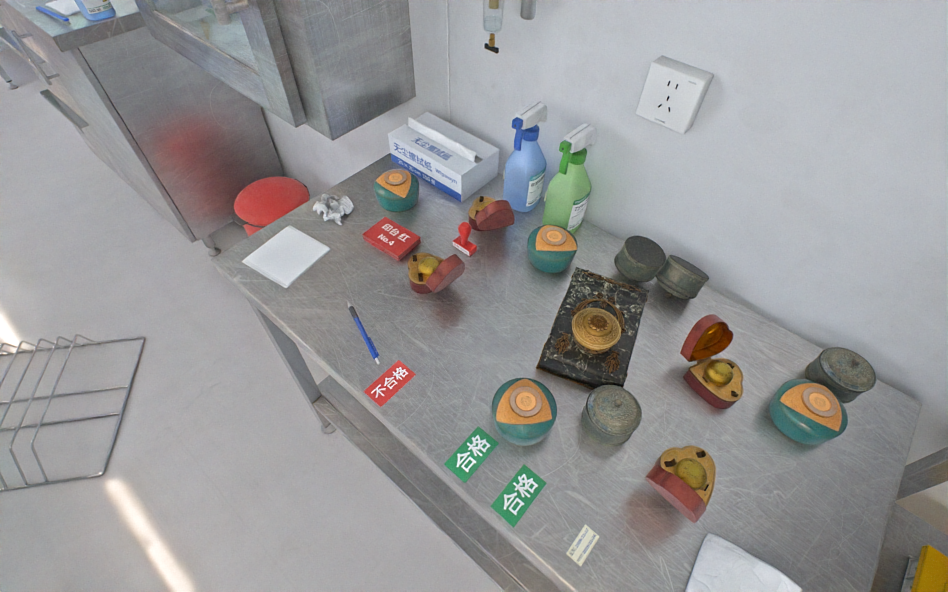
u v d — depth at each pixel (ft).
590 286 2.684
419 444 2.238
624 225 3.165
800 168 2.252
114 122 4.703
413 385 2.428
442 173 3.258
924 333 2.325
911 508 2.997
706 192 2.639
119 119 4.696
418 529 4.402
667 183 2.766
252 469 4.695
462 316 2.707
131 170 5.752
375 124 4.409
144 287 6.066
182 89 4.985
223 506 4.476
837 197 2.221
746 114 2.267
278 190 5.380
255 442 4.864
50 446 4.779
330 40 2.951
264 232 3.078
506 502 2.086
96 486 4.554
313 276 2.859
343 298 2.762
